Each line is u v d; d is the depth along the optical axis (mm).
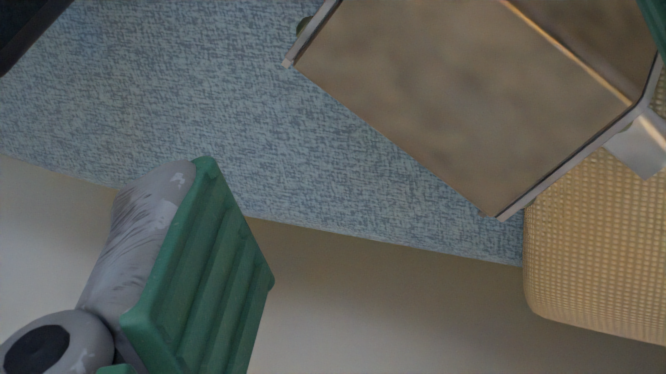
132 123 258
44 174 379
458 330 300
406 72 172
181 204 115
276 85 229
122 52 240
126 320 100
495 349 293
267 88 231
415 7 161
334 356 299
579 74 156
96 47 242
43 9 196
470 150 178
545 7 153
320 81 183
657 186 205
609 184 210
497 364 289
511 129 170
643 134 174
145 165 268
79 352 96
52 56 251
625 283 225
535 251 231
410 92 175
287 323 311
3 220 363
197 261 111
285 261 330
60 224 357
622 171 206
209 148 253
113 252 111
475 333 298
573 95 159
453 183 185
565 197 218
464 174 183
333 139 235
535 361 288
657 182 204
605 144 180
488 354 292
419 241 249
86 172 280
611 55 155
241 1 215
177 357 103
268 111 236
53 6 198
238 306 118
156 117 252
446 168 184
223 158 254
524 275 239
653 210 210
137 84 246
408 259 324
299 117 234
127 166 271
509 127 170
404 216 244
